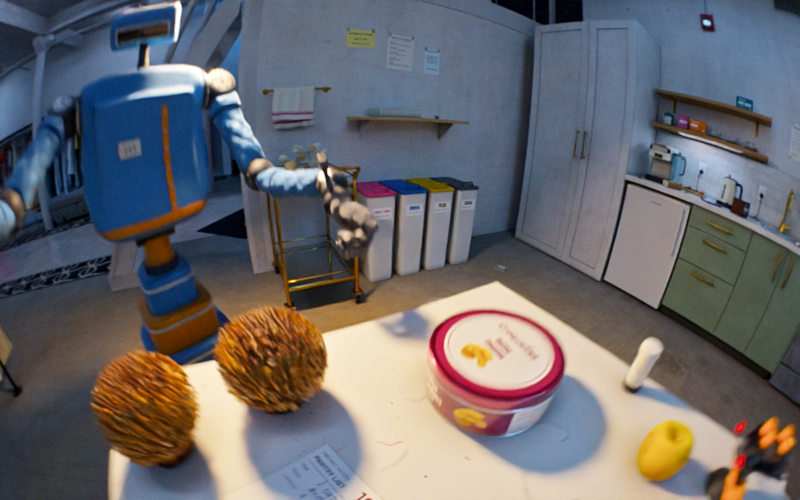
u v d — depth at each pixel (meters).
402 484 0.278
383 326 0.548
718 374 1.177
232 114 0.733
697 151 1.713
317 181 0.663
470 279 2.274
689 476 0.217
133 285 1.750
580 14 2.246
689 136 1.726
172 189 0.641
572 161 2.326
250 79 1.623
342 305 1.884
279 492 0.246
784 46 0.599
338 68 1.881
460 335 0.415
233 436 0.300
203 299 0.830
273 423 0.334
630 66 1.613
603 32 1.697
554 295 2.097
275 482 0.256
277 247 2.181
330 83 1.903
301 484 0.262
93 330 1.223
